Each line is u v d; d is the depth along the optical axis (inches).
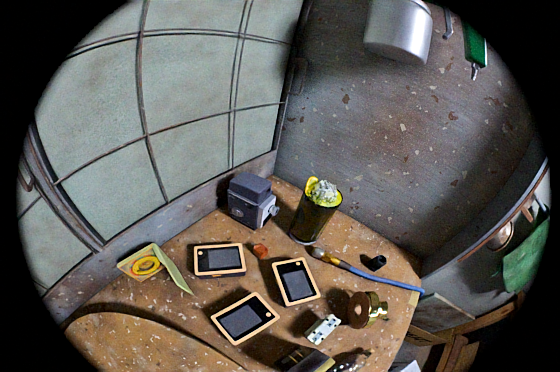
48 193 3.71
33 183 2.40
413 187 14.24
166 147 10.17
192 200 14.65
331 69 12.57
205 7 4.82
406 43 5.42
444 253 13.47
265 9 7.32
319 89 14.41
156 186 11.14
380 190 16.60
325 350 9.50
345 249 17.10
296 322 11.21
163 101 7.98
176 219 14.11
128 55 4.28
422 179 13.31
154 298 10.18
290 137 19.47
